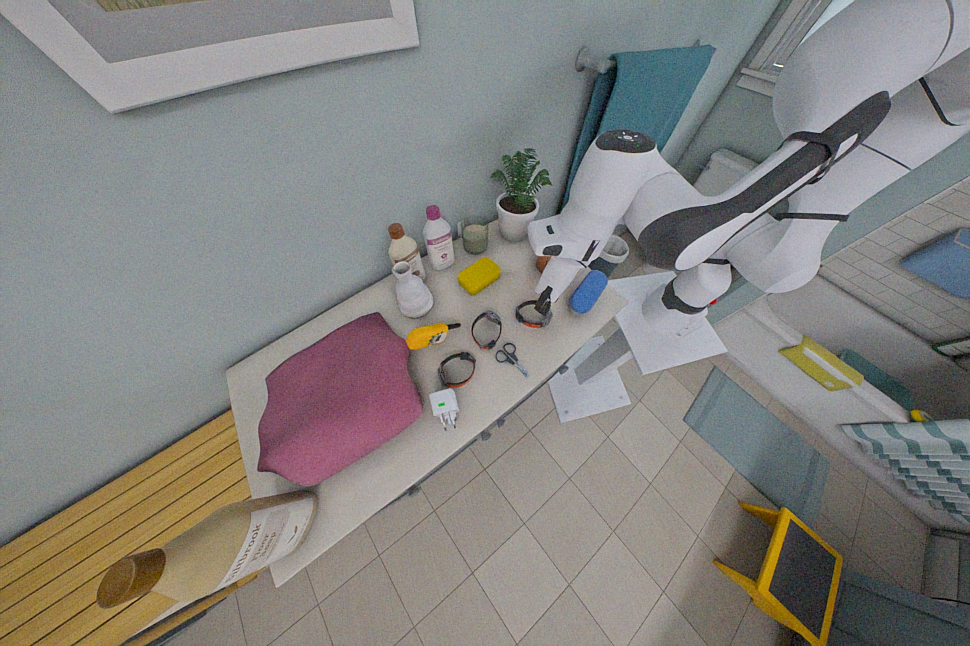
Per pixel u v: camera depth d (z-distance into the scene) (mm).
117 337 358
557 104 628
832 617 710
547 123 658
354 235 545
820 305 1339
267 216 399
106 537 451
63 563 422
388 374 459
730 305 1256
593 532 1000
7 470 365
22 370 301
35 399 332
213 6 214
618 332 922
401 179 521
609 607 861
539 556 956
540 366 560
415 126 455
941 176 569
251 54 252
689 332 705
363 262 616
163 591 201
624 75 563
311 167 393
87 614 386
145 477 517
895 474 950
